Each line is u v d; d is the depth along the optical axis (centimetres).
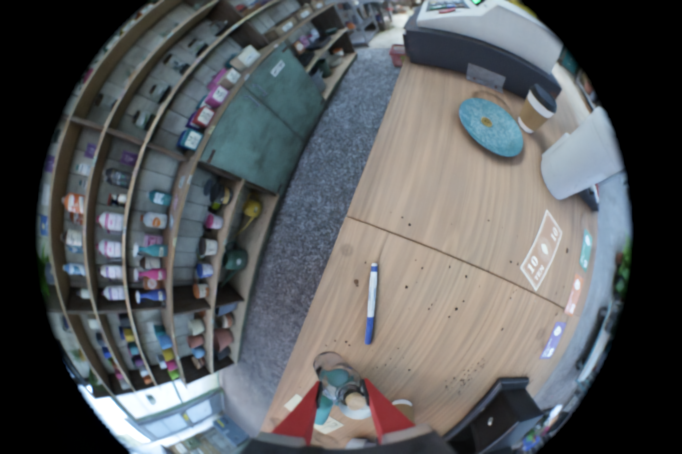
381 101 123.8
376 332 24.2
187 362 109.2
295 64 85.4
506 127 16.7
